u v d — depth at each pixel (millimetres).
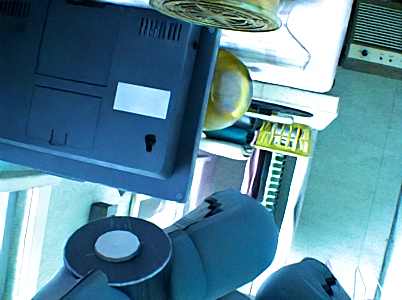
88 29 382
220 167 2634
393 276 2471
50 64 388
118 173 393
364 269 2500
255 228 72
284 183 2573
